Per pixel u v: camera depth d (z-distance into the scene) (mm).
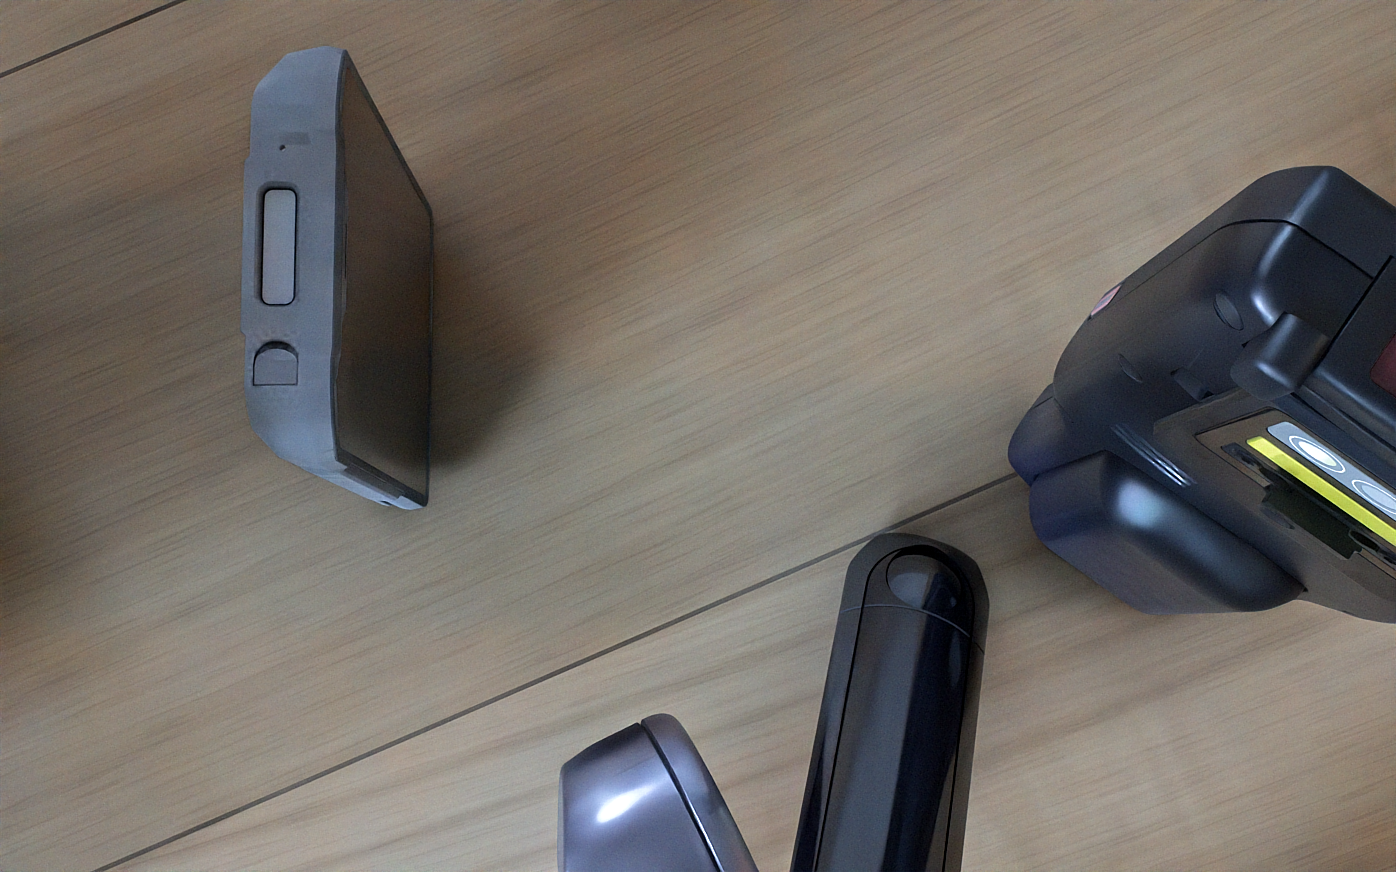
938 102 521
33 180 519
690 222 518
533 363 515
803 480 512
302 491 512
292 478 512
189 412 514
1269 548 388
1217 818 504
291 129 363
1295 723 506
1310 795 505
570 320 516
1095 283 517
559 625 509
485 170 519
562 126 520
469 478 512
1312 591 401
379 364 419
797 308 516
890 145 520
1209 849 504
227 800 505
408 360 467
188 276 517
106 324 516
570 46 522
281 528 511
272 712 507
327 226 362
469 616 509
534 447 513
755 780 505
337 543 511
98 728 506
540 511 511
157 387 514
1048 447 452
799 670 508
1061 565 510
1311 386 285
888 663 469
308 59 368
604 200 519
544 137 520
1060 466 459
